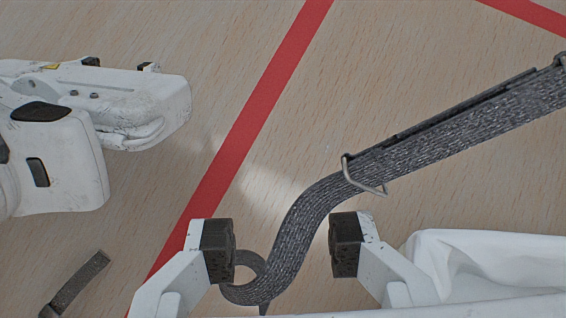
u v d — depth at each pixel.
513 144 0.402
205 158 0.430
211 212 0.415
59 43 0.487
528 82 0.081
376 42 0.445
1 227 0.434
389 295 0.103
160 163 0.434
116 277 0.407
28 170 0.217
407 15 0.450
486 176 0.397
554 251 0.243
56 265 0.417
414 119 0.419
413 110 0.421
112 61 0.472
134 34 0.478
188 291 0.120
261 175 0.420
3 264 0.423
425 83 0.428
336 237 0.124
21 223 0.432
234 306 0.390
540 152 0.397
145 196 0.426
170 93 0.280
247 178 0.420
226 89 0.448
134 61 0.469
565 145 0.396
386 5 0.456
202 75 0.455
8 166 0.212
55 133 0.206
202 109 0.445
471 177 0.398
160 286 0.109
